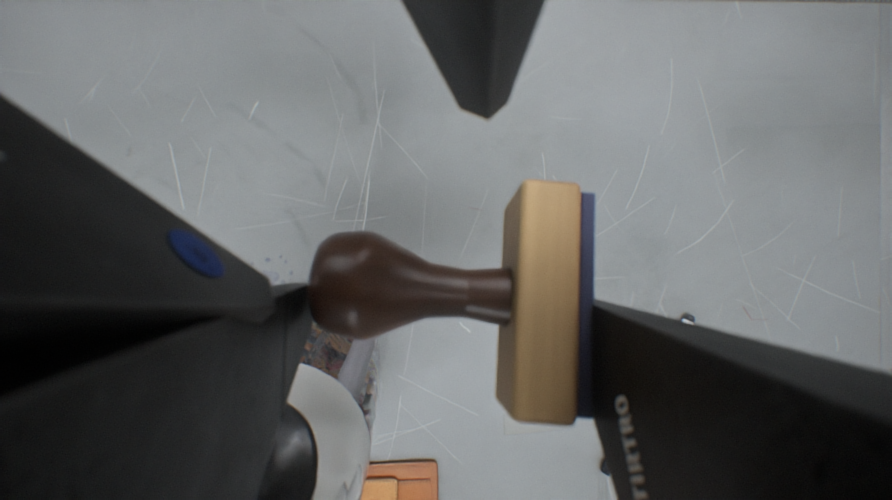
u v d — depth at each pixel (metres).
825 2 0.342
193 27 0.294
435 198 0.316
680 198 0.336
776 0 0.337
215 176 0.299
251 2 0.297
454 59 0.067
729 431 0.051
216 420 0.060
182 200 0.298
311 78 0.304
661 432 0.065
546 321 0.091
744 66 0.337
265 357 0.077
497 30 0.051
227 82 0.298
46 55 0.285
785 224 0.346
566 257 0.093
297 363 0.097
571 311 0.091
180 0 0.293
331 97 0.306
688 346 0.059
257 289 0.073
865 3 0.346
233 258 0.074
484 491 0.329
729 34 0.335
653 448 0.067
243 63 0.298
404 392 0.319
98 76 0.289
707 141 0.337
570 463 0.335
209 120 0.298
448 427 0.324
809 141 0.346
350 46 0.306
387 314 0.095
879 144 0.352
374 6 0.306
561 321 0.091
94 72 0.289
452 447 0.325
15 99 0.284
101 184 0.055
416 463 0.318
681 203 0.336
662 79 0.331
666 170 0.334
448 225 0.318
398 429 0.320
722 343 0.060
